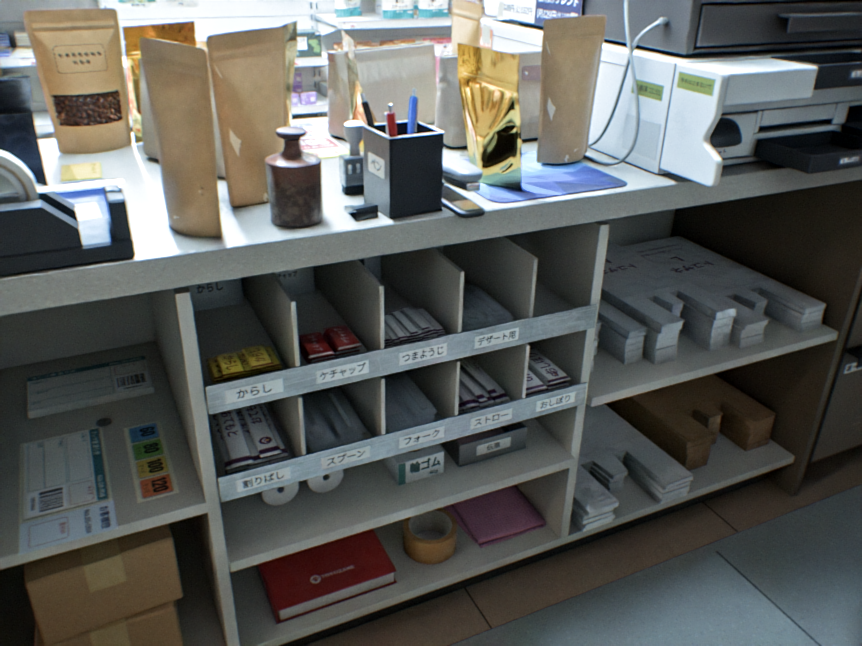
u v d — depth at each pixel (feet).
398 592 4.283
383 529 4.733
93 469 3.555
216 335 3.718
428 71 4.434
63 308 4.367
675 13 3.518
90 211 3.035
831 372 5.106
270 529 3.787
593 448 5.254
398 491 4.063
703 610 4.622
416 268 3.910
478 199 3.326
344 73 4.060
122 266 2.636
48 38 3.625
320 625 4.091
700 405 5.576
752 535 5.213
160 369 4.384
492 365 4.202
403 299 4.124
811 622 4.557
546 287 4.308
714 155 3.364
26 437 3.777
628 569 4.912
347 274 3.682
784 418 5.514
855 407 5.438
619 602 4.665
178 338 3.175
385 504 3.969
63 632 3.466
